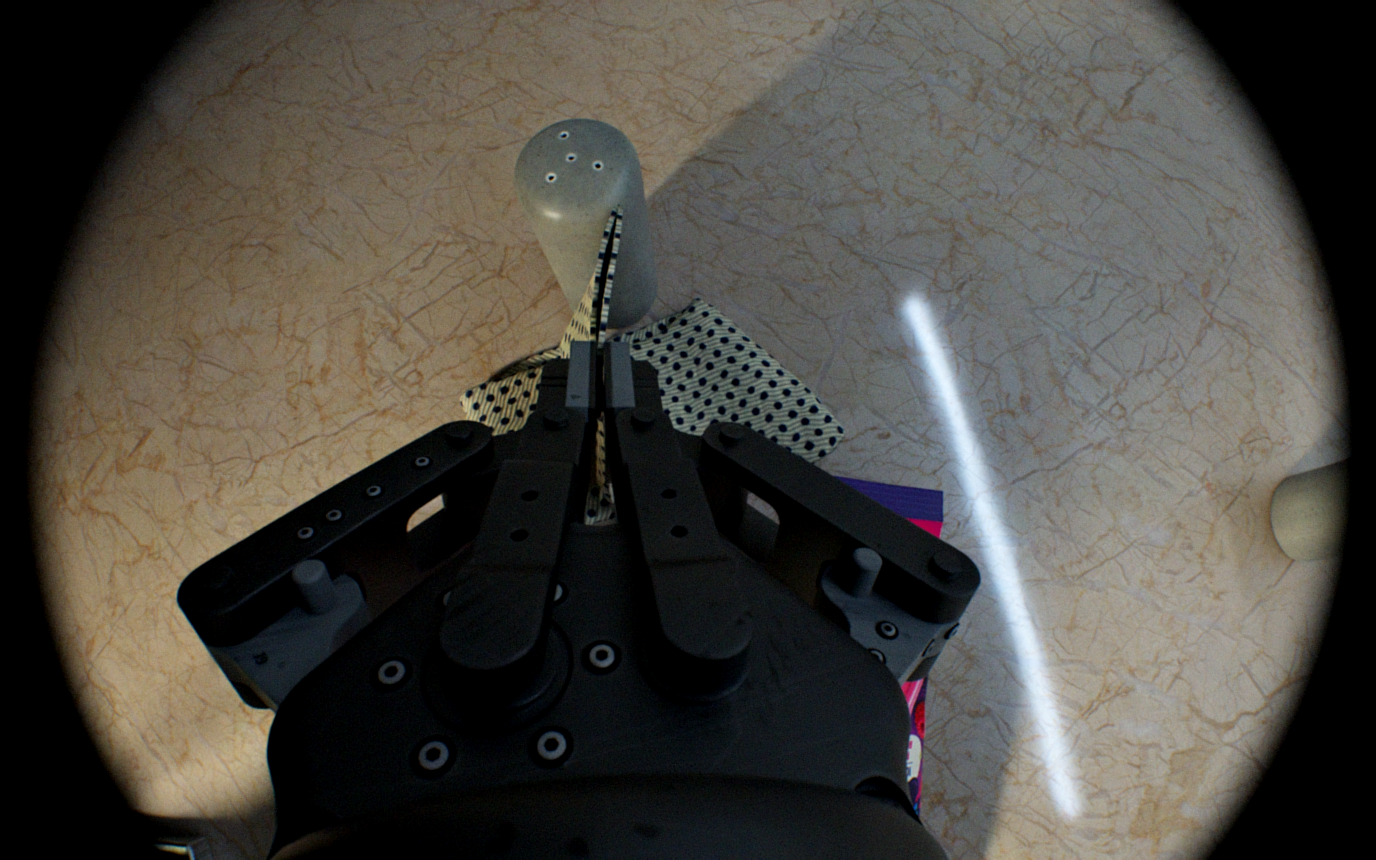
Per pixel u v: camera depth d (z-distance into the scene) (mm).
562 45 327
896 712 73
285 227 304
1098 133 306
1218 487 257
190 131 326
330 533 87
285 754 60
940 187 298
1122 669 240
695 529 88
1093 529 255
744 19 329
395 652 73
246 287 296
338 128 319
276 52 339
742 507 125
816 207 297
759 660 77
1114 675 240
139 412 281
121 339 292
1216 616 244
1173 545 252
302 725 63
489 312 287
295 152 316
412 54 331
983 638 246
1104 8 332
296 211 306
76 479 274
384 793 58
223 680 249
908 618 93
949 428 268
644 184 302
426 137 314
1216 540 252
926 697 241
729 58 321
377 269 295
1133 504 257
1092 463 262
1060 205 295
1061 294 282
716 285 288
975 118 309
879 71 317
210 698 247
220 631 74
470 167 308
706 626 71
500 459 115
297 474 271
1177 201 295
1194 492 257
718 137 308
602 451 188
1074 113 309
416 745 63
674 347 269
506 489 92
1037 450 264
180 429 278
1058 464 263
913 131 307
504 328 285
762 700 72
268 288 295
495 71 324
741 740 68
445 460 105
